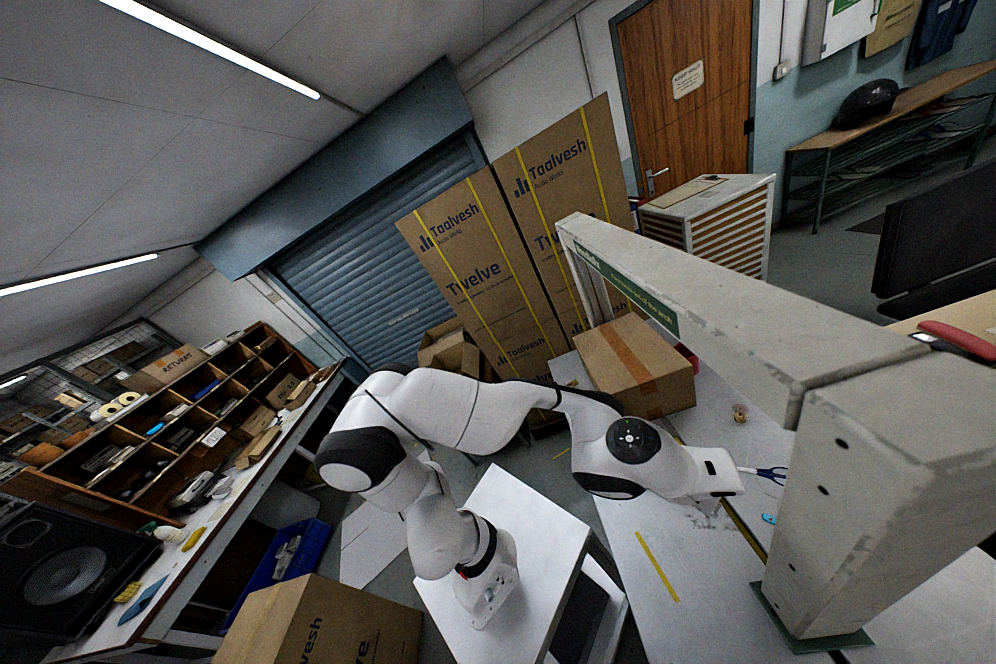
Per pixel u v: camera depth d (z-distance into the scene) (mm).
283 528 2162
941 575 454
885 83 1711
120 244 1448
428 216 1106
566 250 960
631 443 362
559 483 1614
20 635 1159
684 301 348
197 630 2051
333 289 2577
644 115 1958
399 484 479
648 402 838
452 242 1168
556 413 1824
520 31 1700
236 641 970
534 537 757
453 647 656
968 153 1943
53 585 1263
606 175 1050
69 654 1273
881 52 1819
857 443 183
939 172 2069
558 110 1923
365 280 2531
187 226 1701
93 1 542
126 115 802
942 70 1883
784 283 1957
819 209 2080
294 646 911
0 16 492
